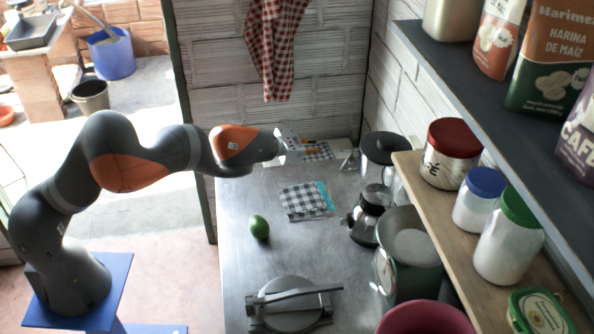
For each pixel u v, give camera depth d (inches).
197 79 72.74
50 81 128.28
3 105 138.94
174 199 110.71
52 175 44.56
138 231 102.77
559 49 24.94
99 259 63.15
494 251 30.35
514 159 24.75
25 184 115.03
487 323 29.60
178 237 101.48
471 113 28.25
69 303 54.89
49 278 52.24
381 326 43.73
